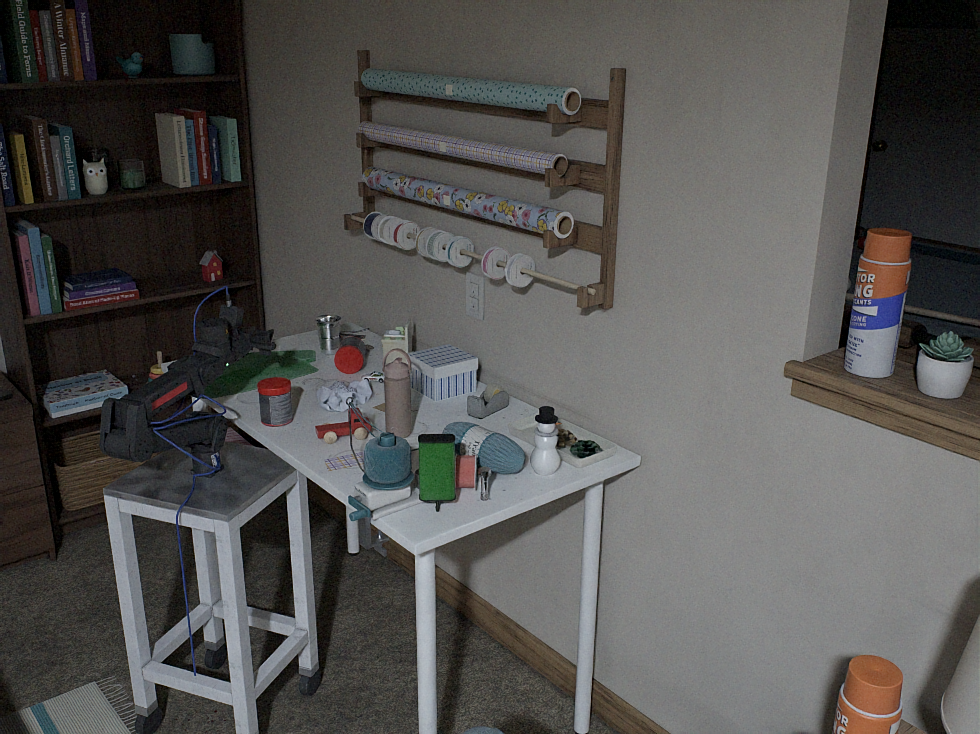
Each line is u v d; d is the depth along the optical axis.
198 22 3.276
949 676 1.648
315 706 2.453
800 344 1.736
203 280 3.375
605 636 2.352
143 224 3.349
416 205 2.582
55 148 2.876
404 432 2.157
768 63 1.664
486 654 2.656
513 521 2.549
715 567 2.018
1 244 2.864
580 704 2.322
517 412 2.314
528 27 2.103
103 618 2.796
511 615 2.653
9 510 2.928
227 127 3.193
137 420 1.884
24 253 2.909
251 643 2.692
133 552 2.181
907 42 5.269
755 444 1.865
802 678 1.900
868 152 5.571
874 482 1.680
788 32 1.621
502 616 2.677
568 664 2.484
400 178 2.469
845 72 1.575
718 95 1.758
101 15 3.077
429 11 2.359
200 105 3.360
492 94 2.108
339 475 1.995
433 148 2.326
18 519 2.953
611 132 1.940
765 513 1.883
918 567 1.649
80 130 3.134
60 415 3.111
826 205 1.649
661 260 1.950
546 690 2.518
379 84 2.438
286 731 2.367
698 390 1.948
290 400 2.229
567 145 2.088
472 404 2.273
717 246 1.833
